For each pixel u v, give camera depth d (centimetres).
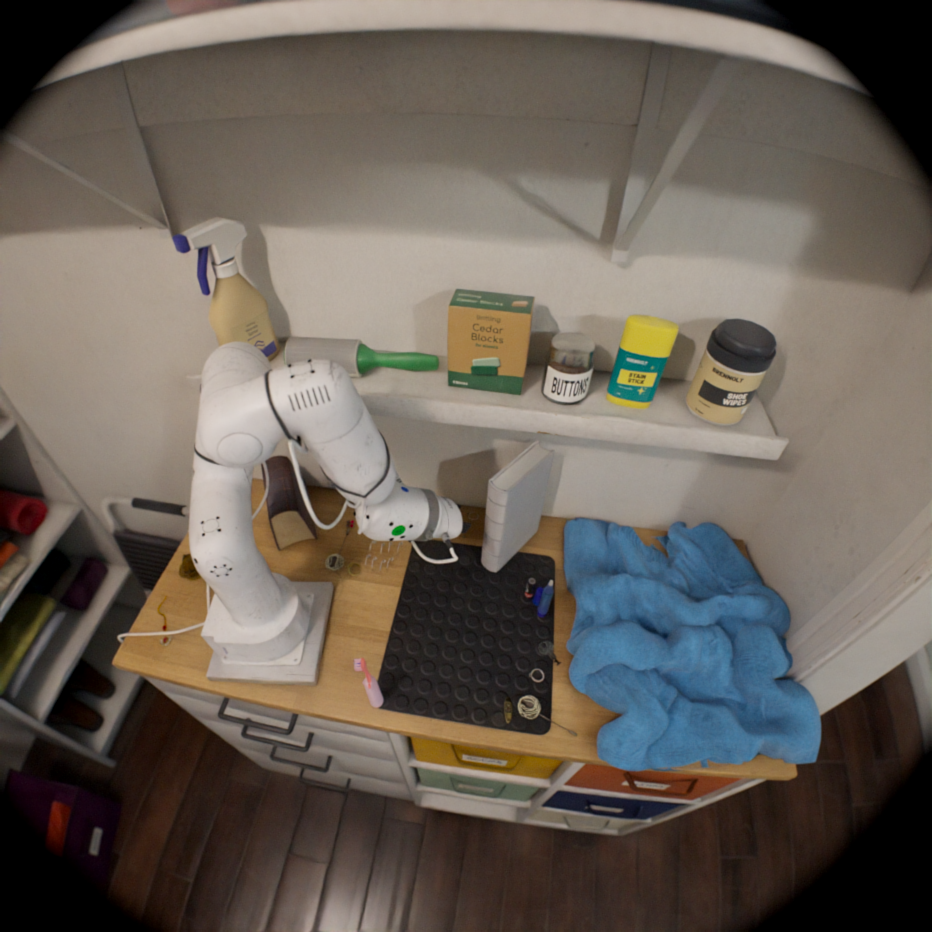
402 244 63.4
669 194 53.5
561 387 64.0
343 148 55.6
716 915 114.1
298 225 63.5
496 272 64.1
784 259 55.9
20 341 86.9
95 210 65.2
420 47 45.5
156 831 129.9
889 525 56.4
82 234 68.3
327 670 76.1
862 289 56.1
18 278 75.8
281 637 71.6
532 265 62.6
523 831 133.9
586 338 63.1
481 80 47.0
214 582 60.7
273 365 72.9
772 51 21.0
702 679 72.3
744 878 120.6
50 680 121.3
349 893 122.2
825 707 75.7
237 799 138.4
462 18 22.9
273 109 51.6
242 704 81.5
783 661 66.9
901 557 52.3
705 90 28.5
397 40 45.3
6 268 74.5
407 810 138.0
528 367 72.6
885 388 59.5
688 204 53.8
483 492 96.5
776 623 74.2
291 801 138.8
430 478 96.1
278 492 88.1
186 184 61.1
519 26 22.8
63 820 123.9
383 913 118.8
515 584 86.7
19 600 120.5
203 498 62.0
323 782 143.0
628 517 94.8
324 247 65.3
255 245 66.4
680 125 46.7
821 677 67.6
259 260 68.1
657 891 120.9
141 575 132.5
